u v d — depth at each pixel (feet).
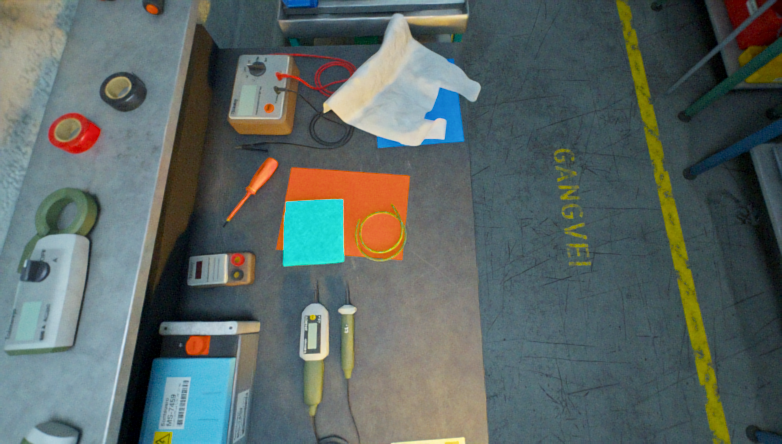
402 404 2.245
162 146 1.612
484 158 5.843
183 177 2.535
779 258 5.264
